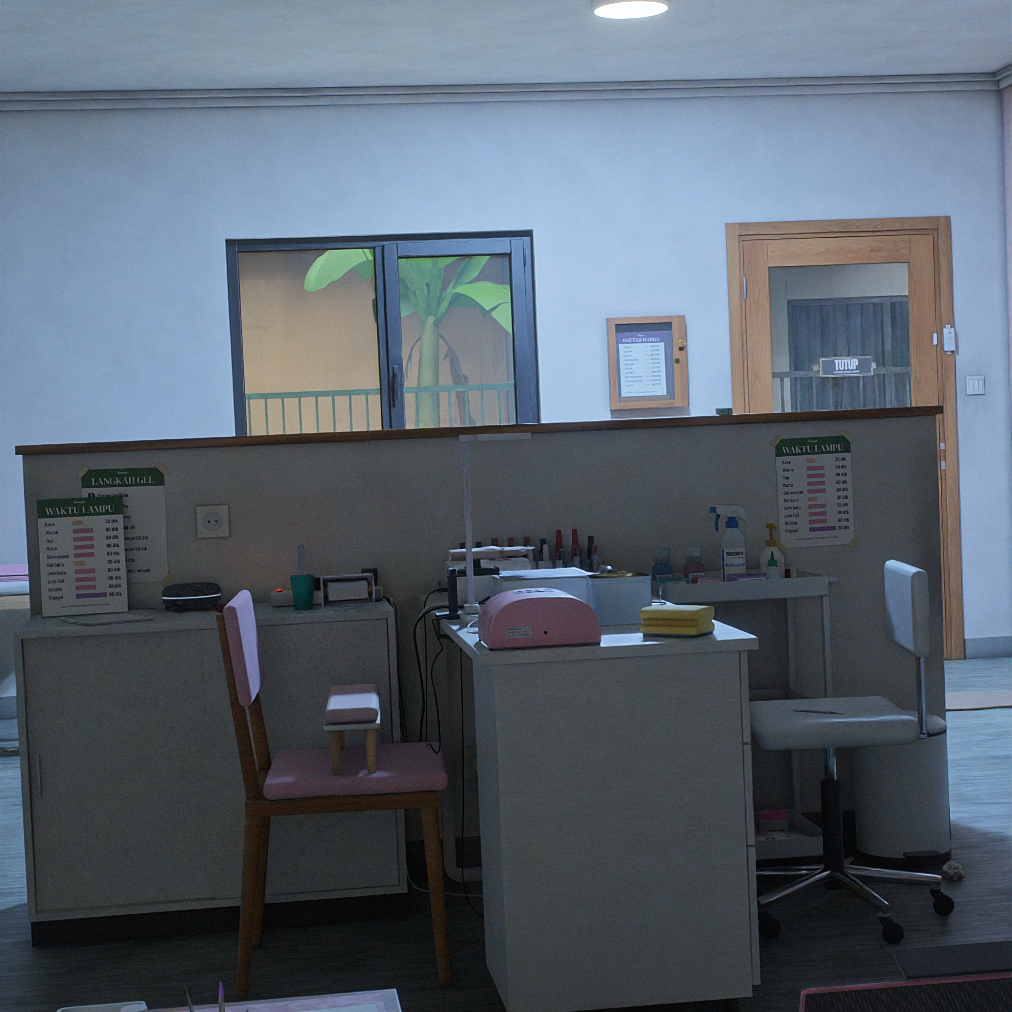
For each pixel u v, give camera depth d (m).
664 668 3.661
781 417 5.094
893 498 5.160
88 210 8.356
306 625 4.534
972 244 8.895
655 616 3.734
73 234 8.351
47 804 4.488
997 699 7.649
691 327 8.734
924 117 8.840
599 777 3.652
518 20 7.226
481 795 3.941
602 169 8.650
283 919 4.591
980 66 8.647
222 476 4.919
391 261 8.593
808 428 5.121
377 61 7.894
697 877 3.686
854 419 5.137
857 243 8.823
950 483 8.916
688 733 3.672
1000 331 8.930
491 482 5.012
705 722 3.676
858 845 5.014
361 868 4.575
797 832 4.969
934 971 2.112
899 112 8.823
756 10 7.242
